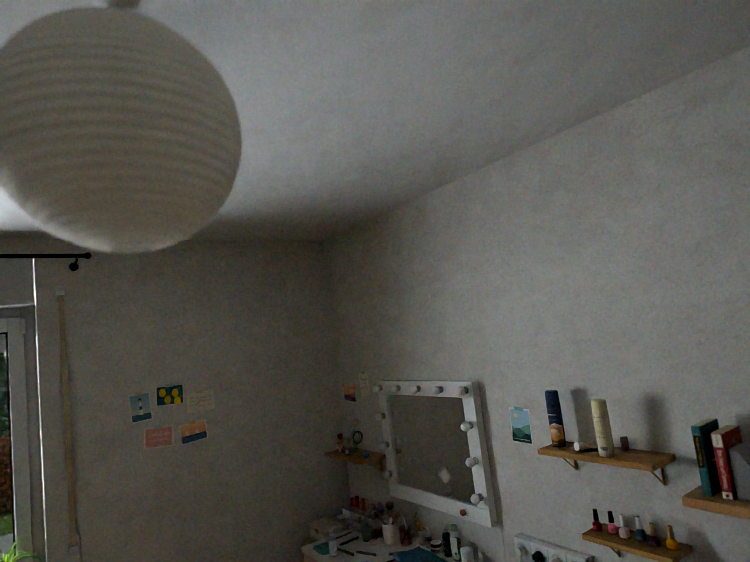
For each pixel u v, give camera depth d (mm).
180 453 2737
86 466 2486
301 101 1429
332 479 3217
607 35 1275
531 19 1167
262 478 2966
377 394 2980
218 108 805
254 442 2973
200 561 2708
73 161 692
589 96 1627
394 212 2785
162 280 2826
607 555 1822
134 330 2705
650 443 1683
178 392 2779
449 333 2459
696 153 1539
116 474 2553
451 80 1411
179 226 832
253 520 2898
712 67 1496
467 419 2315
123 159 707
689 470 1586
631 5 1159
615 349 1771
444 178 2336
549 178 1967
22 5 932
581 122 1844
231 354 2979
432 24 1141
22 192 733
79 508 2443
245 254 3127
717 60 1484
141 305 2744
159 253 2840
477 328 2306
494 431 2243
